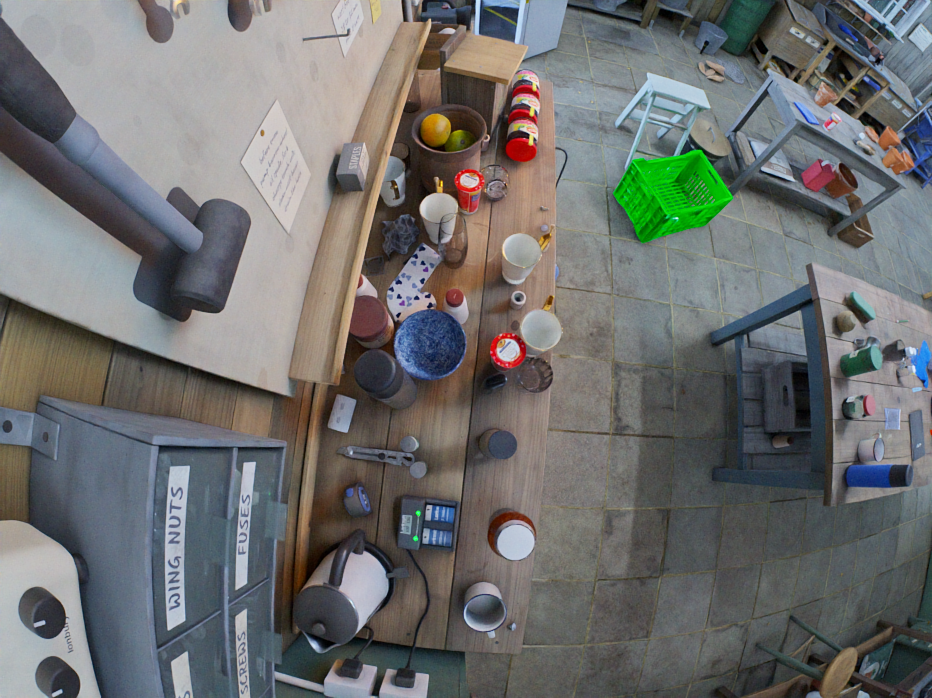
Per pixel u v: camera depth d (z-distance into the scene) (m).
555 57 2.308
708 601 1.453
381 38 0.732
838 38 1.674
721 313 1.828
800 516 1.548
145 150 0.226
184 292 0.266
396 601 0.705
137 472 0.161
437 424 0.801
